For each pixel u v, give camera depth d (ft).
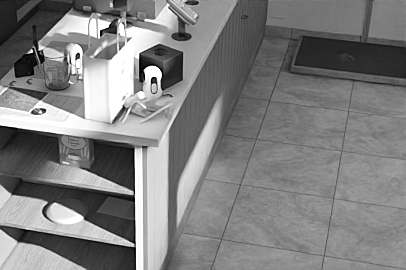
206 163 14.914
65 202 11.905
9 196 12.089
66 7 21.397
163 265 12.489
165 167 11.567
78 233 11.401
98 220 11.670
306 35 20.296
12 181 12.120
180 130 12.201
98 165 11.318
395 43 19.887
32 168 11.209
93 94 10.378
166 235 12.269
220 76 14.921
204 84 13.533
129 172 11.189
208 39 12.856
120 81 10.521
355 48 19.549
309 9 19.986
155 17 13.410
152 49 11.445
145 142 10.286
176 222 12.864
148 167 10.602
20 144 11.733
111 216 11.759
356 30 19.981
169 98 11.154
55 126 10.473
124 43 10.758
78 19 13.396
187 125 12.650
